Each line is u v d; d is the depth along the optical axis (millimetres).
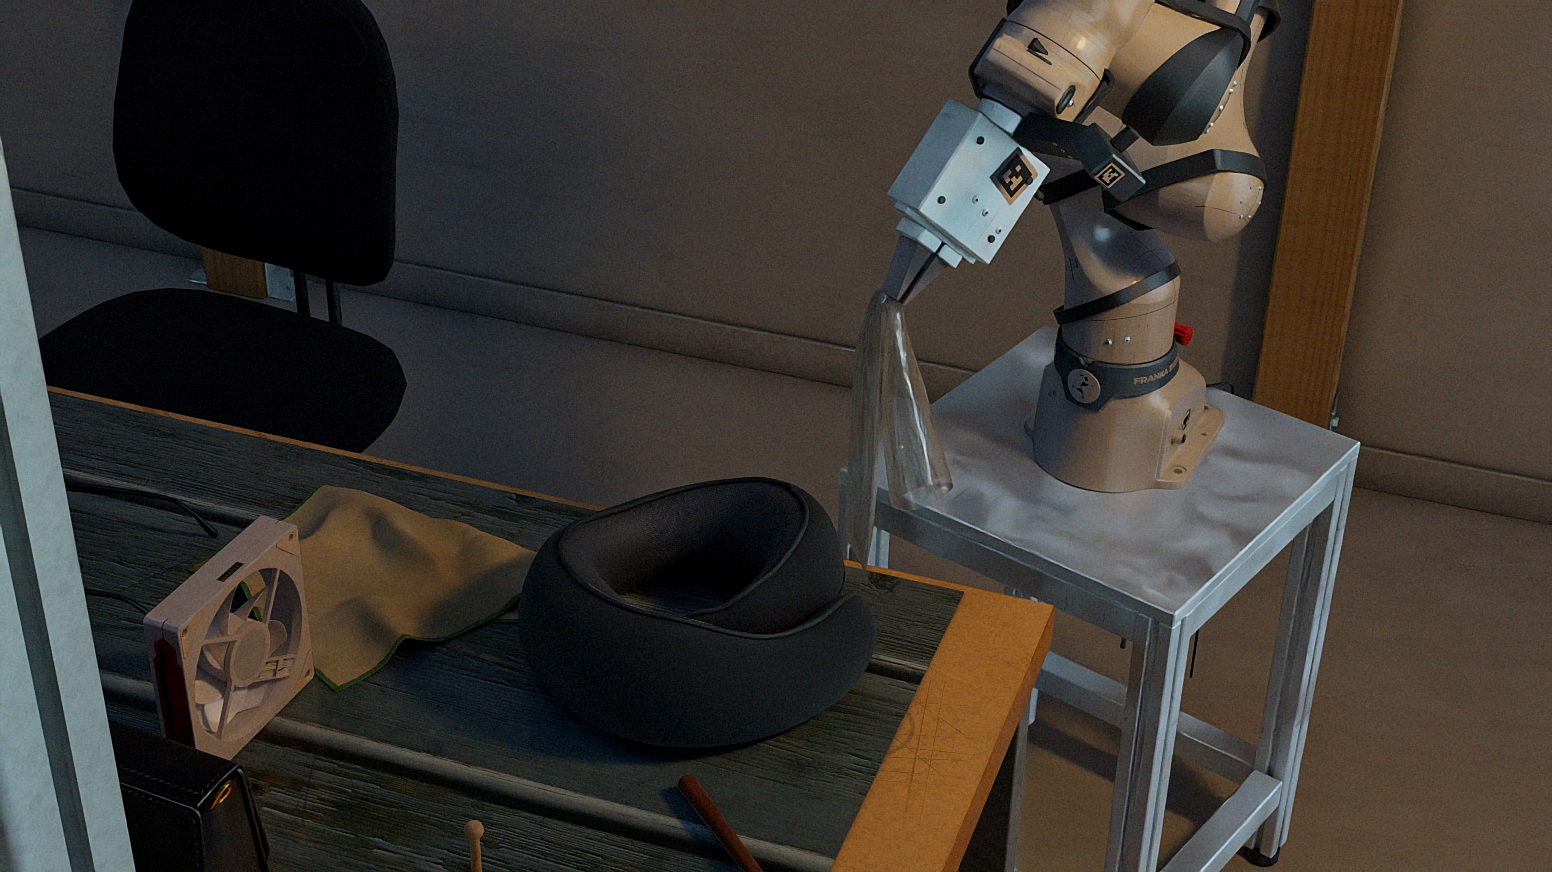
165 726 1555
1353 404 3254
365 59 2458
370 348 2620
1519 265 3062
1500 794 2737
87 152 3831
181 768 1373
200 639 1526
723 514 1748
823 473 3320
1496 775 2767
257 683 1630
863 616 1643
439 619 1738
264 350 2623
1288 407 3185
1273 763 2549
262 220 2616
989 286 3361
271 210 2598
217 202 2628
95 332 2646
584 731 1632
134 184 2649
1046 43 1644
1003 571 2191
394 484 1903
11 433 709
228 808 1389
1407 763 2784
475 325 3680
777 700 1592
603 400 3486
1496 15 2902
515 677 1684
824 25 3236
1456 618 3040
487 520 1859
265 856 1429
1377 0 2849
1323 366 3134
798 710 1609
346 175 2512
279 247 2633
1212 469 2283
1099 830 2671
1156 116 1731
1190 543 2170
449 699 1661
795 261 3456
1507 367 3143
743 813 1560
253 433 1972
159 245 3868
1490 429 3200
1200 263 3224
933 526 2226
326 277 2632
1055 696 2717
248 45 2539
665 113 3401
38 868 772
